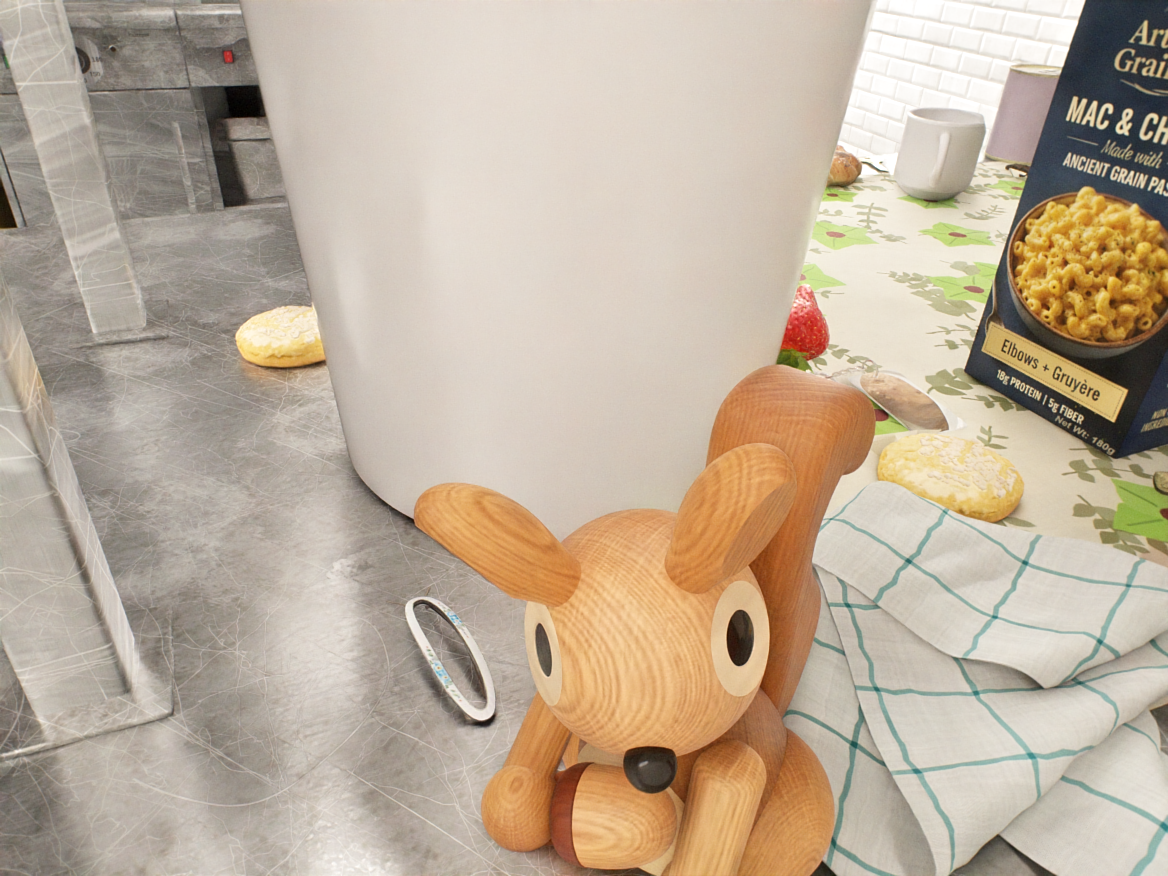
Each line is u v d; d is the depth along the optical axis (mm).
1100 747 281
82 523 273
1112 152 410
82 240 498
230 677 308
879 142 3613
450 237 285
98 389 476
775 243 318
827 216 770
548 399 319
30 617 267
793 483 135
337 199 300
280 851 253
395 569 358
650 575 156
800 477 191
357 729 290
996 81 3033
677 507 375
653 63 250
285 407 466
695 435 353
